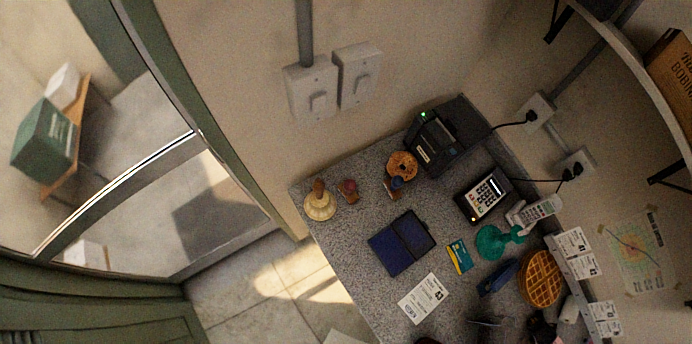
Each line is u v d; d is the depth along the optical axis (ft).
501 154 2.215
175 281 3.722
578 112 1.480
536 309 1.759
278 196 2.343
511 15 1.571
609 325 1.198
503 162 2.237
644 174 1.055
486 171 2.274
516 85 1.942
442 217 2.034
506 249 1.974
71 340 0.907
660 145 0.852
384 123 2.313
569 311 1.605
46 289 0.919
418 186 2.123
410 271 1.829
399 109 2.227
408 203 2.051
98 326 1.390
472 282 1.832
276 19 0.823
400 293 1.754
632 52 0.605
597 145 1.422
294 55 1.050
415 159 2.131
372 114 2.022
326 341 3.930
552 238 1.673
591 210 1.676
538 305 1.657
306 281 4.379
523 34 1.584
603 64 1.080
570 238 1.507
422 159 2.117
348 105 1.433
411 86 1.961
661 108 0.510
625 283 1.380
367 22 1.098
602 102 1.231
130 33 0.692
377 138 2.538
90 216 1.263
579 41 1.169
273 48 0.945
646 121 0.917
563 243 1.581
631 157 1.139
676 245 0.798
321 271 4.487
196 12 0.594
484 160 2.324
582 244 1.410
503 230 2.045
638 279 1.219
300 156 1.938
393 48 1.397
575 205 1.846
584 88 1.331
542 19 1.345
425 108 2.561
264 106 1.230
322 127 1.761
